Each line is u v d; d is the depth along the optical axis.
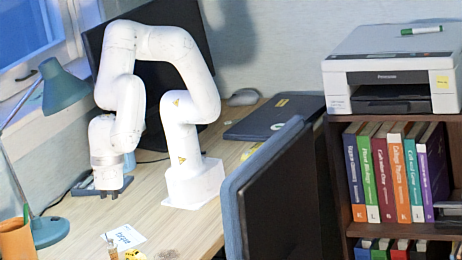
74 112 2.841
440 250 3.121
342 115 2.866
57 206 2.694
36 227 2.512
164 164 2.868
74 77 2.401
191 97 2.499
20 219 2.412
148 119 3.051
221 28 3.297
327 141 2.907
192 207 2.556
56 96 2.358
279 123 2.983
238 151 2.883
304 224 2.622
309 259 2.668
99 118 2.302
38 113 2.639
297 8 3.184
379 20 3.105
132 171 2.852
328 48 3.192
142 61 2.942
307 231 2.643
